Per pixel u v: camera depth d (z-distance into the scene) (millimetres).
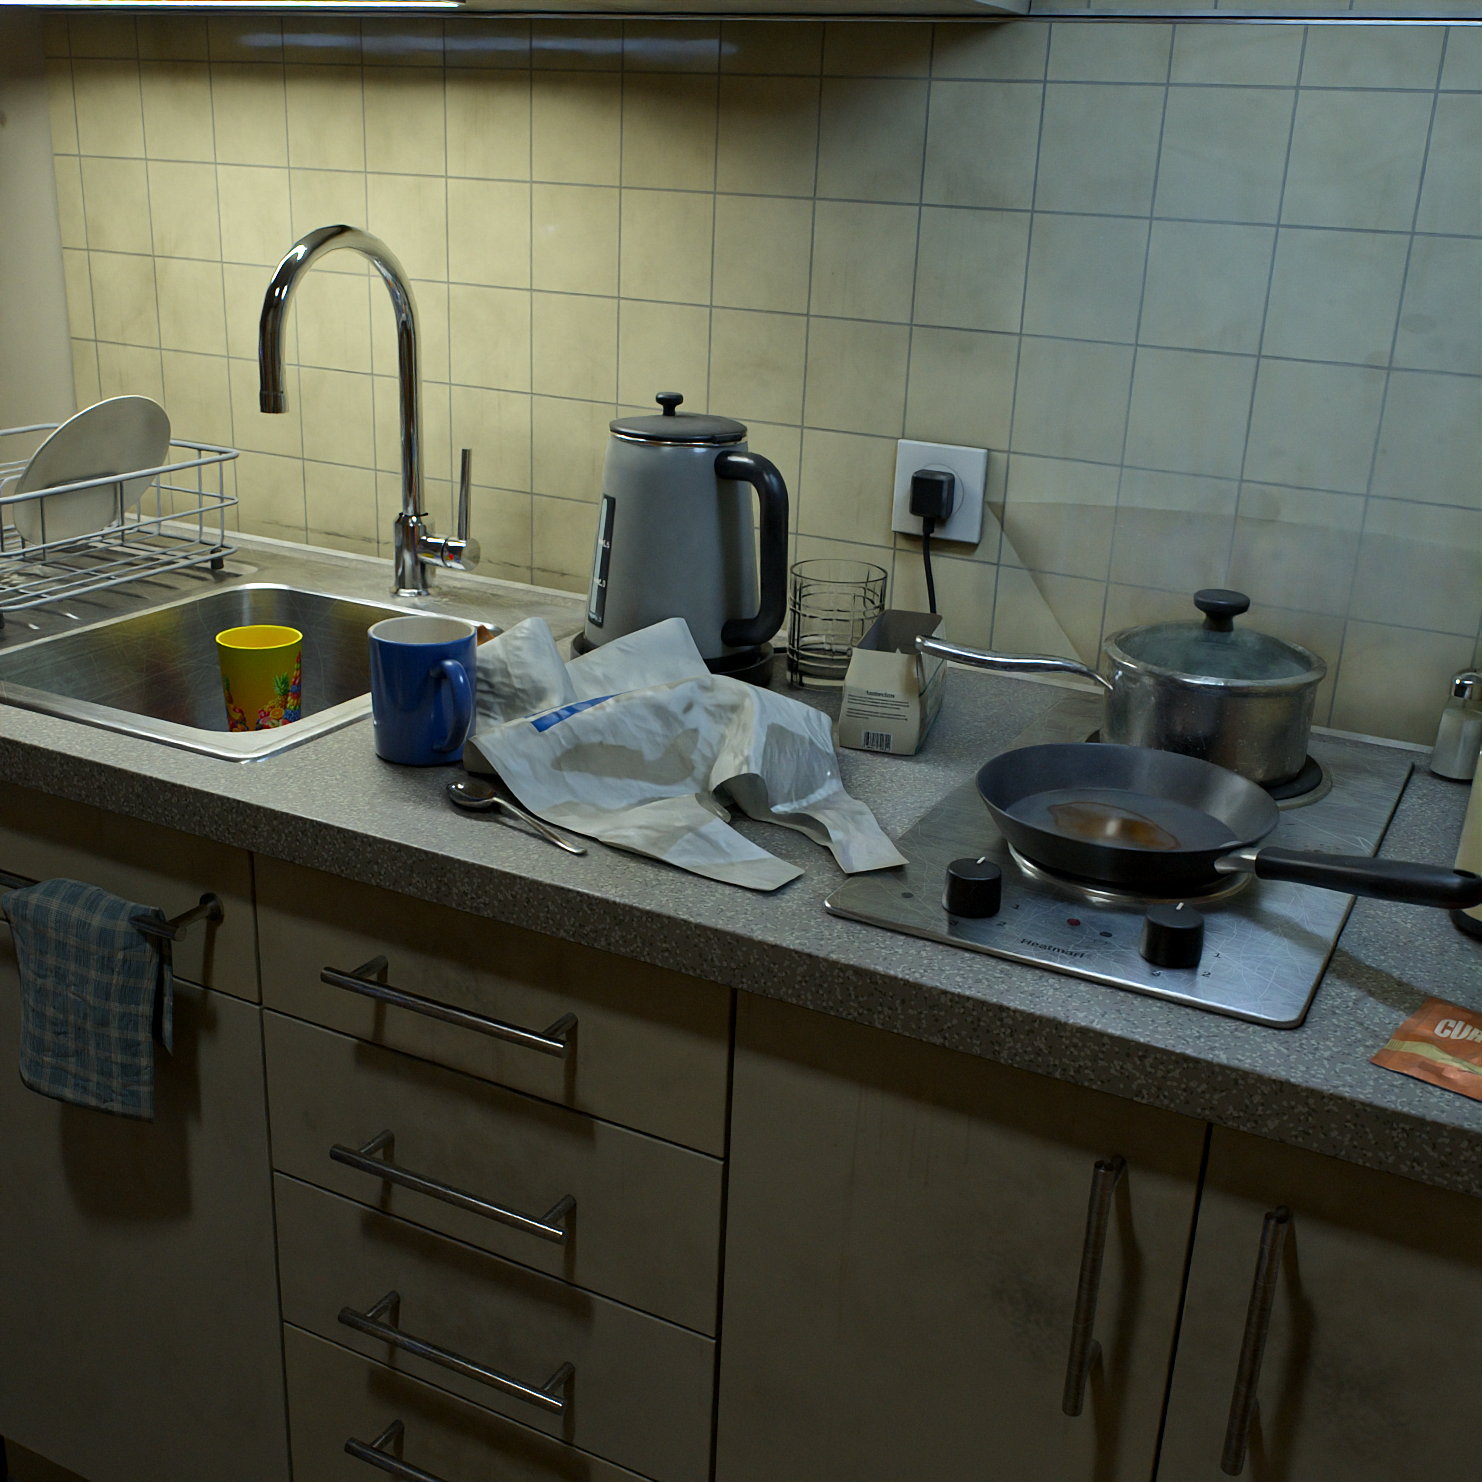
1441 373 1291
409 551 1668
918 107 1417
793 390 1545
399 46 1633
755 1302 1129
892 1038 1017
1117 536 1445
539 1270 1217
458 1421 1307
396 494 1793
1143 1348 998
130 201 1846
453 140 1635
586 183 1582
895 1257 1064
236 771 1224
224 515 1916
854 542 1561
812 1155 1071
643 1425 1213
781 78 1465
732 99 1491
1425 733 1374
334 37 1664
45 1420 1583
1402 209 1271
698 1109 1104
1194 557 1419
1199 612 1431
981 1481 1084
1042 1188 998
